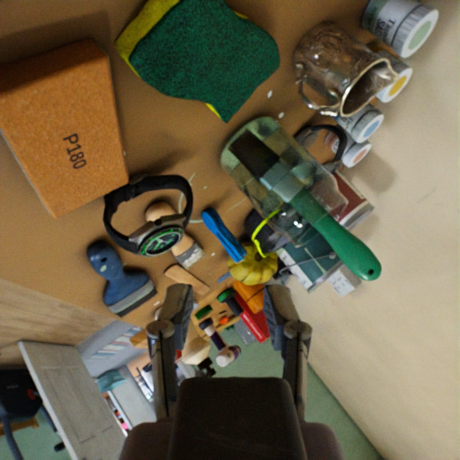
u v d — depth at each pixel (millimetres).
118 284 381
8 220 210
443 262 591
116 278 364
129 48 153
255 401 54
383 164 596
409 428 1327
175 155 284
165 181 279
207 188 371
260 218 513
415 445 1391
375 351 1178
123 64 177
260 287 931
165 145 264
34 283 292
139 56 152
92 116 162
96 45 145
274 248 551
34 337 2098
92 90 149
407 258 694
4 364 2114
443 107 410
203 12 151
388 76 271
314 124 411
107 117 169
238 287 944
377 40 330
